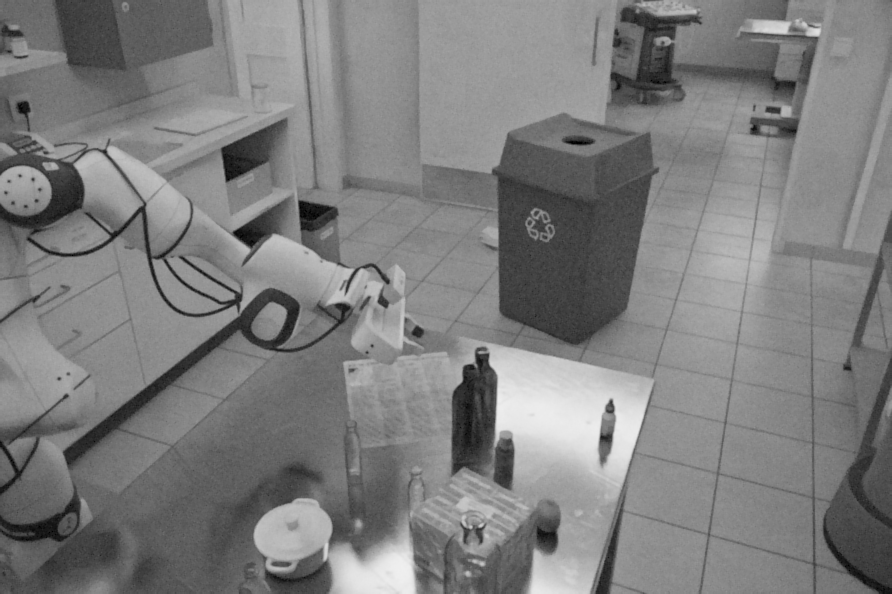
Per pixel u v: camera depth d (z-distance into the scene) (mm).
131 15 2724
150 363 2835
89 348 2543
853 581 2214
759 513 2449
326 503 1224
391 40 4464
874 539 2154
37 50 2568
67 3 2716
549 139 3191
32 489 1192
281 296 1221
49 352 1160
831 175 3877
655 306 3627
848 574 2238
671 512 2452
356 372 1546
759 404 2956
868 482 2243
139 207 1139
